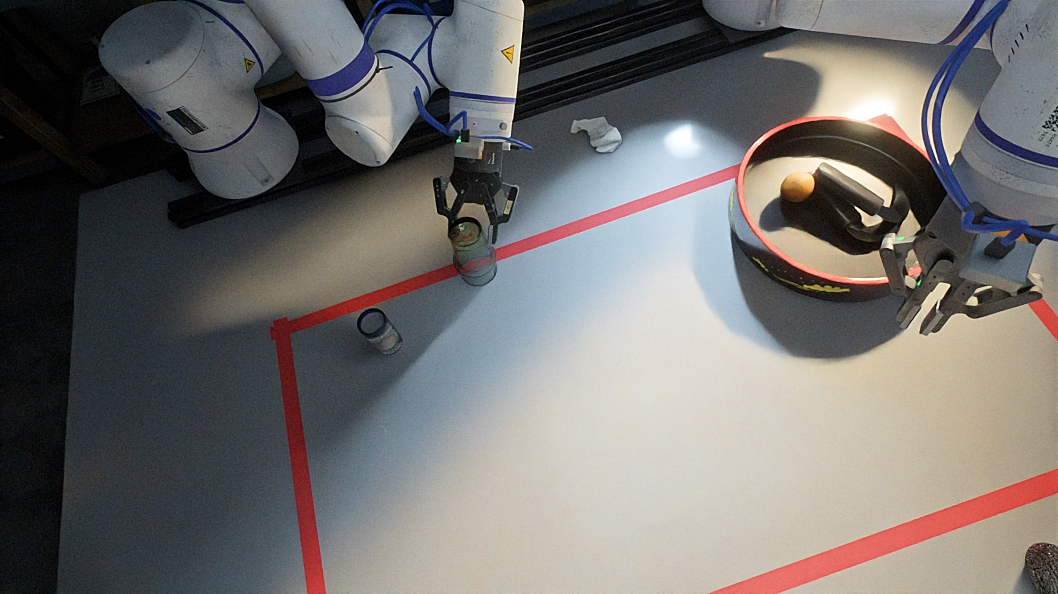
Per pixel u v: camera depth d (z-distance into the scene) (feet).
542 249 3.174
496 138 2.601
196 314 3.209
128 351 3.145
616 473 2.600
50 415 5.582
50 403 5.641
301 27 2.070
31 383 5.764
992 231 1.265
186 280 3.321
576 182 3.358
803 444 2.576
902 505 2.427
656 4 3.784
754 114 3.453
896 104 3.379
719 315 2.894
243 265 3.328
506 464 2.667
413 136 3.473
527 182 3.394
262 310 3.178
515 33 2.506
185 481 2.784
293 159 3.422
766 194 3.106
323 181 3.522
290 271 3.276
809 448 2.566
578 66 3.782
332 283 3.212
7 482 5.317
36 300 6.222
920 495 2.437
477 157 2.472
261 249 3.367
